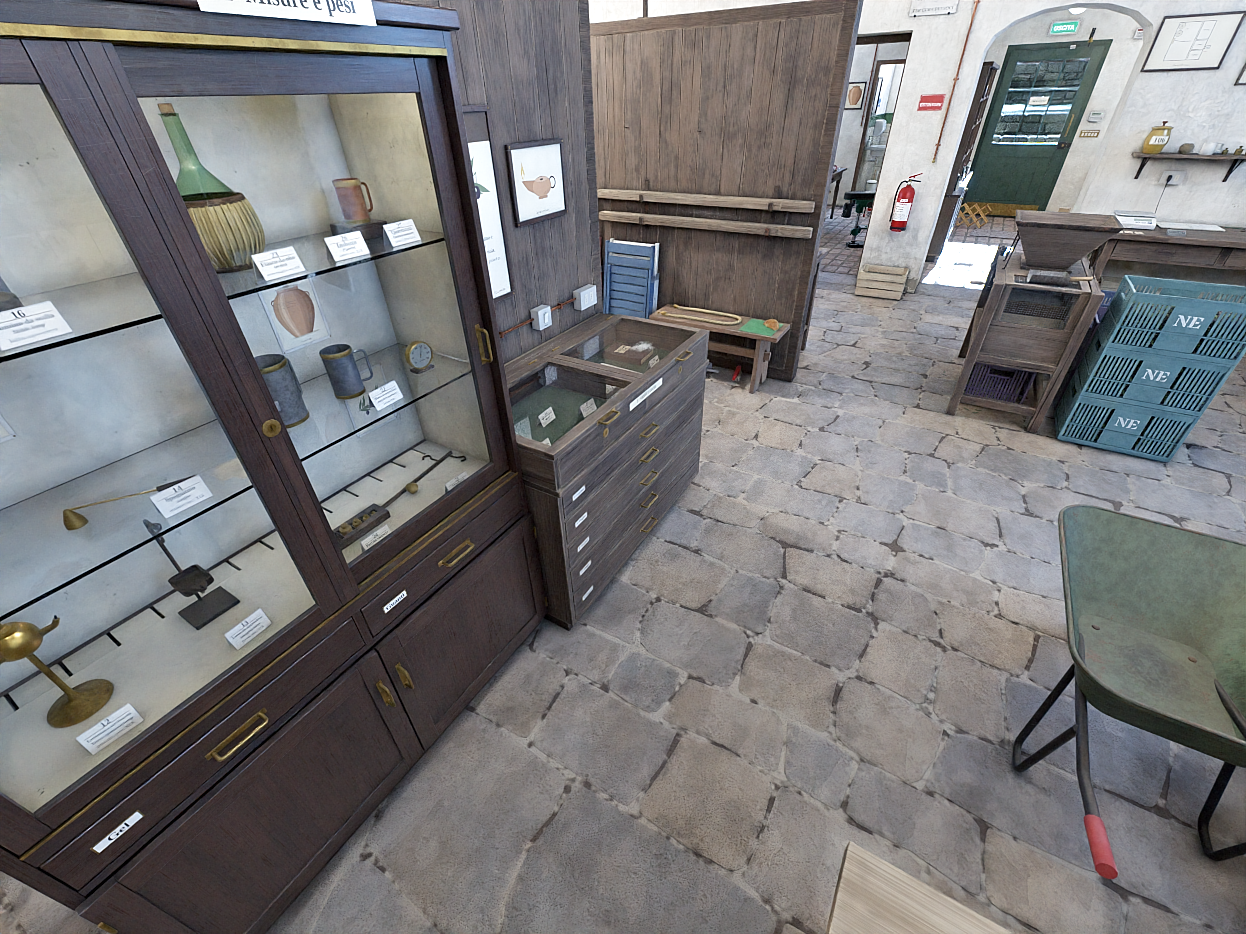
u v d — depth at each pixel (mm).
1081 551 1847
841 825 1593
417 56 1129
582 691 1971
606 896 1466
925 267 6444
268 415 1015
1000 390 3511
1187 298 2649
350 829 1511
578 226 2389
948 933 801
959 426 3429
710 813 1626
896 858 1520
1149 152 4174
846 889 849
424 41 1069
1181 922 1390
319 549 1193
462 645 1731
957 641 2105
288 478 1084
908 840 1555
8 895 1504
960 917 816
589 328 2535
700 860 1531
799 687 1963
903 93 4879
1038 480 2941
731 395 3858
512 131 1915
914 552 2519
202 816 1111
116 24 706
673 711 1899
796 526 2685
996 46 7815
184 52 793
